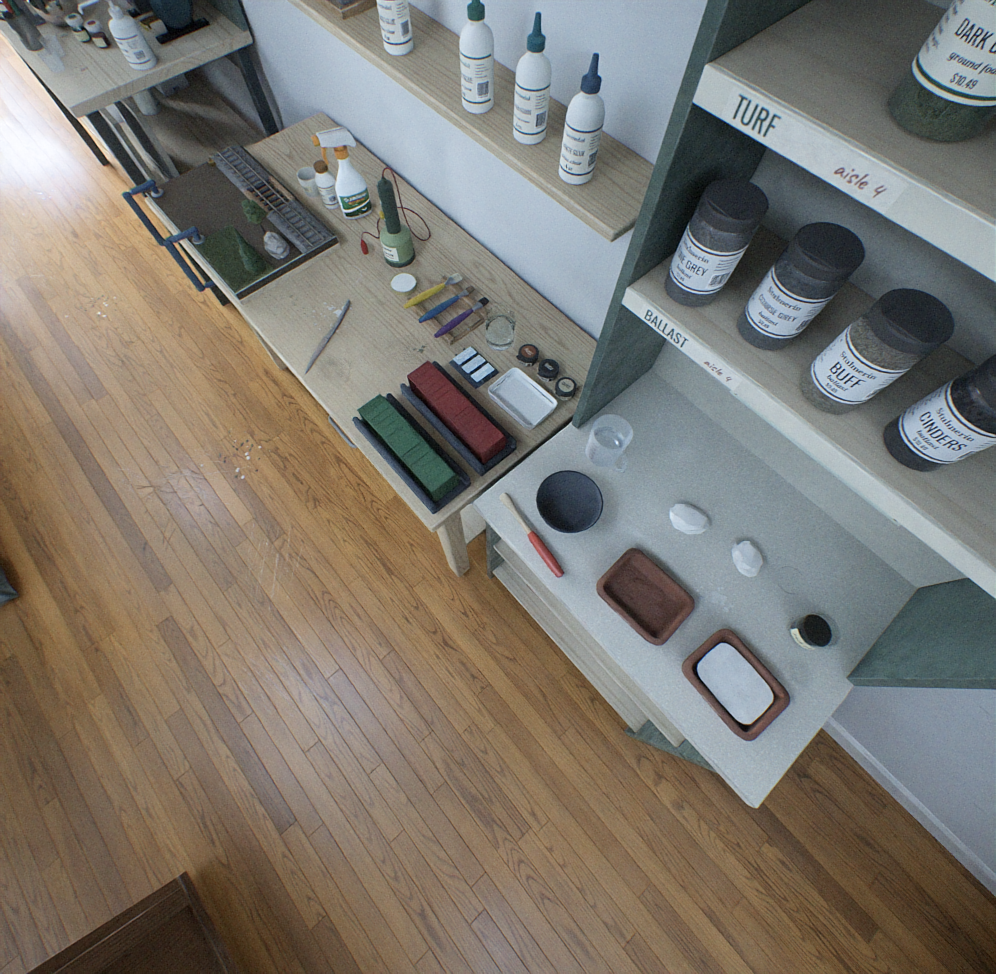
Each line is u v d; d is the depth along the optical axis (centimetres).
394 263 128.0
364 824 147.8
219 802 150.1
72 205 251.6
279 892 141.5
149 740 156.7
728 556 92.8
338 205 137.4
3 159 265.6
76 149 268.6
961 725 108.1
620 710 149.0
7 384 209.3
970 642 67.9
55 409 204.5
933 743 120.0
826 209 62.9
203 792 151.1
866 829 147.1
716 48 41.3
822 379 55.1
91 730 157.9
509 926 138.4
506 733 157.3
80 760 154.6
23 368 212.5
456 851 145.2
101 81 147.9
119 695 161.9
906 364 48.5
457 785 151.7
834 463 57.6
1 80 293.2
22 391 207.9
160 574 177.5
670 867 143.6
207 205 132.3
